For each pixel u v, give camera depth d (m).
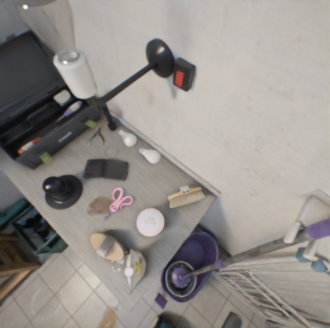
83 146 0.807
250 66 0.292
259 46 0.264
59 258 1.393
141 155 0.795
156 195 0.721
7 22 0.687
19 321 1.228
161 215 0.633
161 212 0.693
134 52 0.457
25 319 1.233
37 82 0.789
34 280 1.329
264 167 0.441
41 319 1.235
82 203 0.699
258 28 0.249
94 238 0.607
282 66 0.262
